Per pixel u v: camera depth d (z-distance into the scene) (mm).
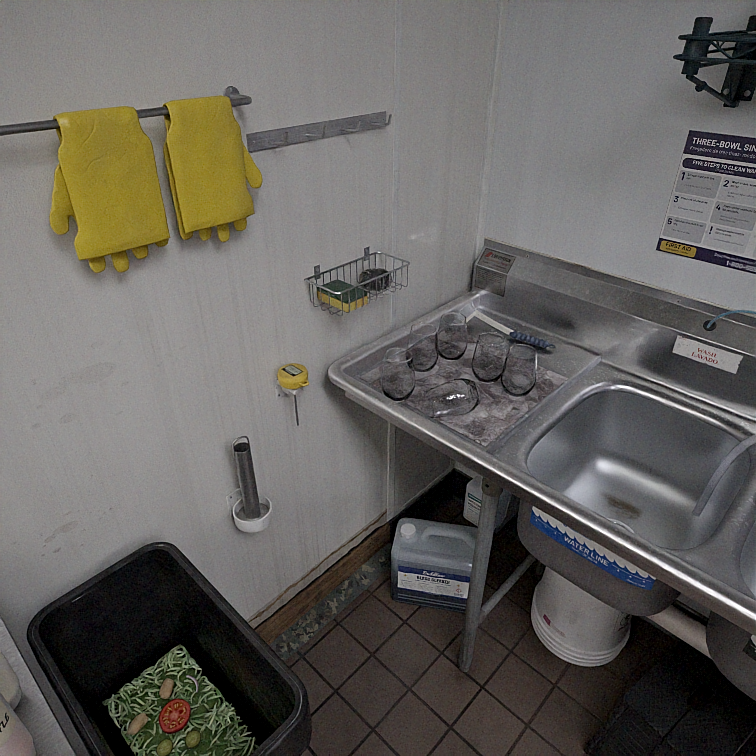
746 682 1046
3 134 726
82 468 1069
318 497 1679
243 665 1116
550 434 1373
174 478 1244
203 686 1248
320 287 1259
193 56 925
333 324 1430
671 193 1329
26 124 740
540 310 1654
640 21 1234
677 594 1181
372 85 1222
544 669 1750
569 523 1082
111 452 1102
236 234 1117
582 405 1468
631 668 1754
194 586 1145
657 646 1815
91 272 940
